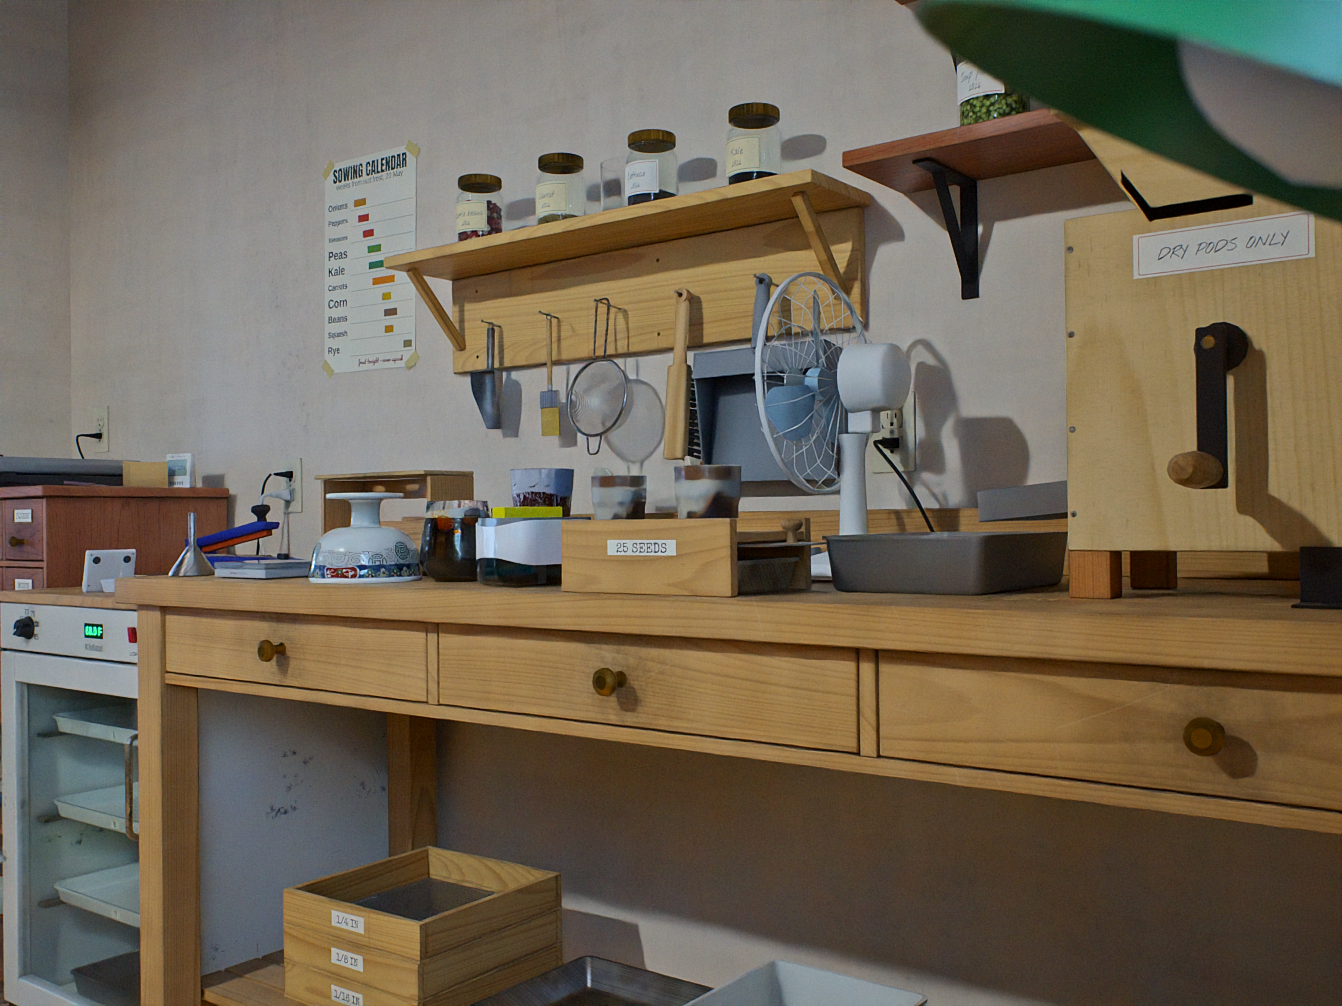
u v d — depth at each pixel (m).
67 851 2.208
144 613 1.899
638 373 2.070
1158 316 1.129
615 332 2.075
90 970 2.365
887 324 1.791
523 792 2.233
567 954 2.170
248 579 1.792
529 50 2.219
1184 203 1.115
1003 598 1.178
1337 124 0.167
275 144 2.676
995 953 1.694
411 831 2.260
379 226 2.467
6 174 3.088
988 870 1.700
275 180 2.677
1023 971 1.670
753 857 1.933
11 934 2.312
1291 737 0.938
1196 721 0.951
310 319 2.604
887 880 1.793
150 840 1.891
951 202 1.649
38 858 2.353
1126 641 0.986
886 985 1.616
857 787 1.822
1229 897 1.513
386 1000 1.751
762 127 1.847
